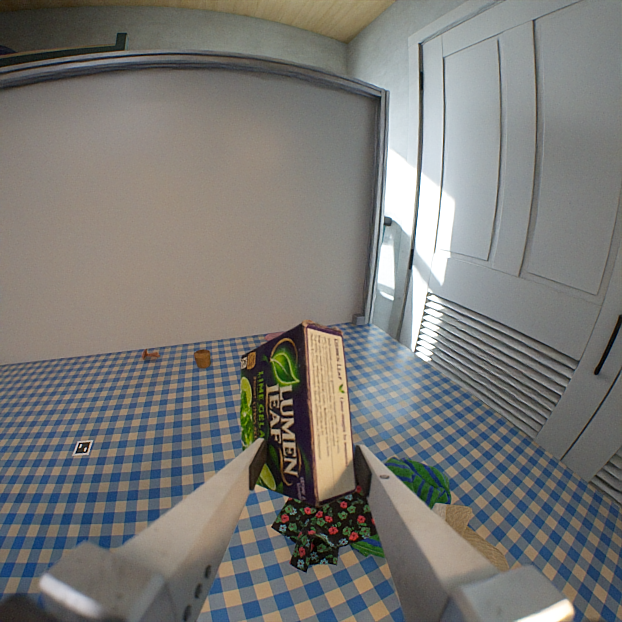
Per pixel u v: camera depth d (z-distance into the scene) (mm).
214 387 592
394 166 981
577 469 392
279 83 570
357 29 856
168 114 496
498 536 235
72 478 270
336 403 113
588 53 206
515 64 371
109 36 529
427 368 712
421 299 982
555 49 263
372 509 77
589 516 204
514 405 618
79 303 580
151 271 656
